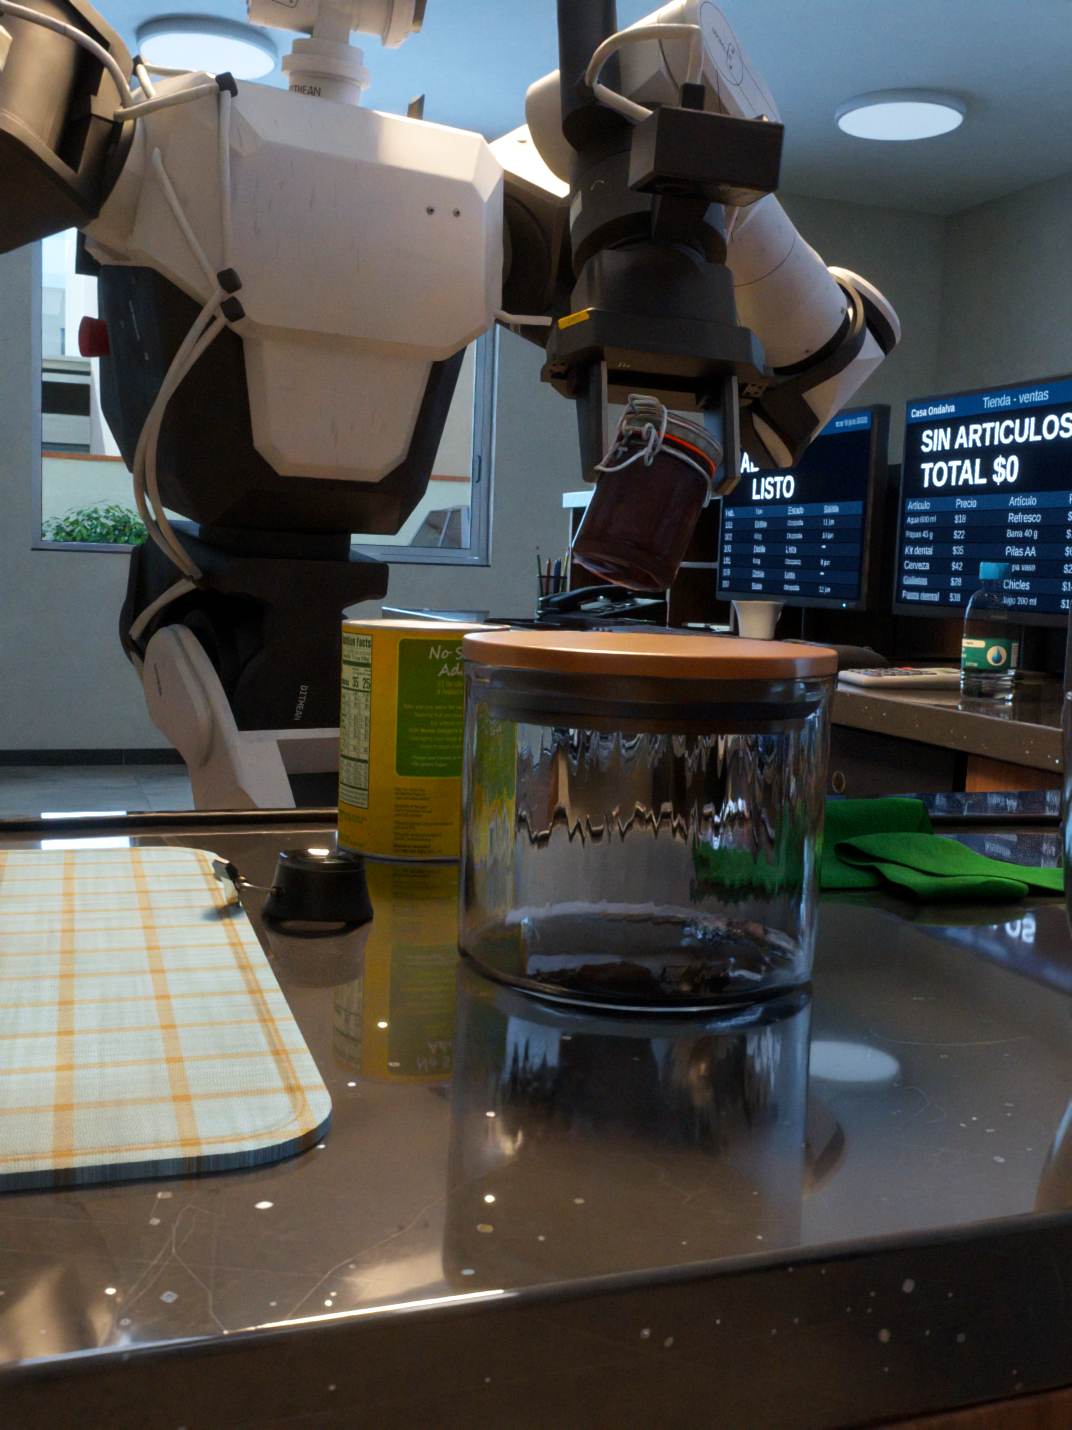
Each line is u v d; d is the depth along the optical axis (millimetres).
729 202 739
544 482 6599
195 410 983
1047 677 1938
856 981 460
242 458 989
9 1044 362
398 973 449
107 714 6050
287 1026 384
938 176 6468
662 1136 329
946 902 577
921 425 2126
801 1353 277
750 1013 423
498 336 6448
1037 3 4490
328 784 1065
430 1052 379
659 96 803
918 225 7117
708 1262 270
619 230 780
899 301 7129
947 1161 321
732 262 899
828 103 5522
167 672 1075
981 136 5860
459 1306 252
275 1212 283
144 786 5560
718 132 695
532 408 6539
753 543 2615
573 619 3003
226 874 501
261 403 979
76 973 424
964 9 4560
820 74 5205
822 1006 432
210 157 917
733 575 2689
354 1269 262
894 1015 426
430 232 997
